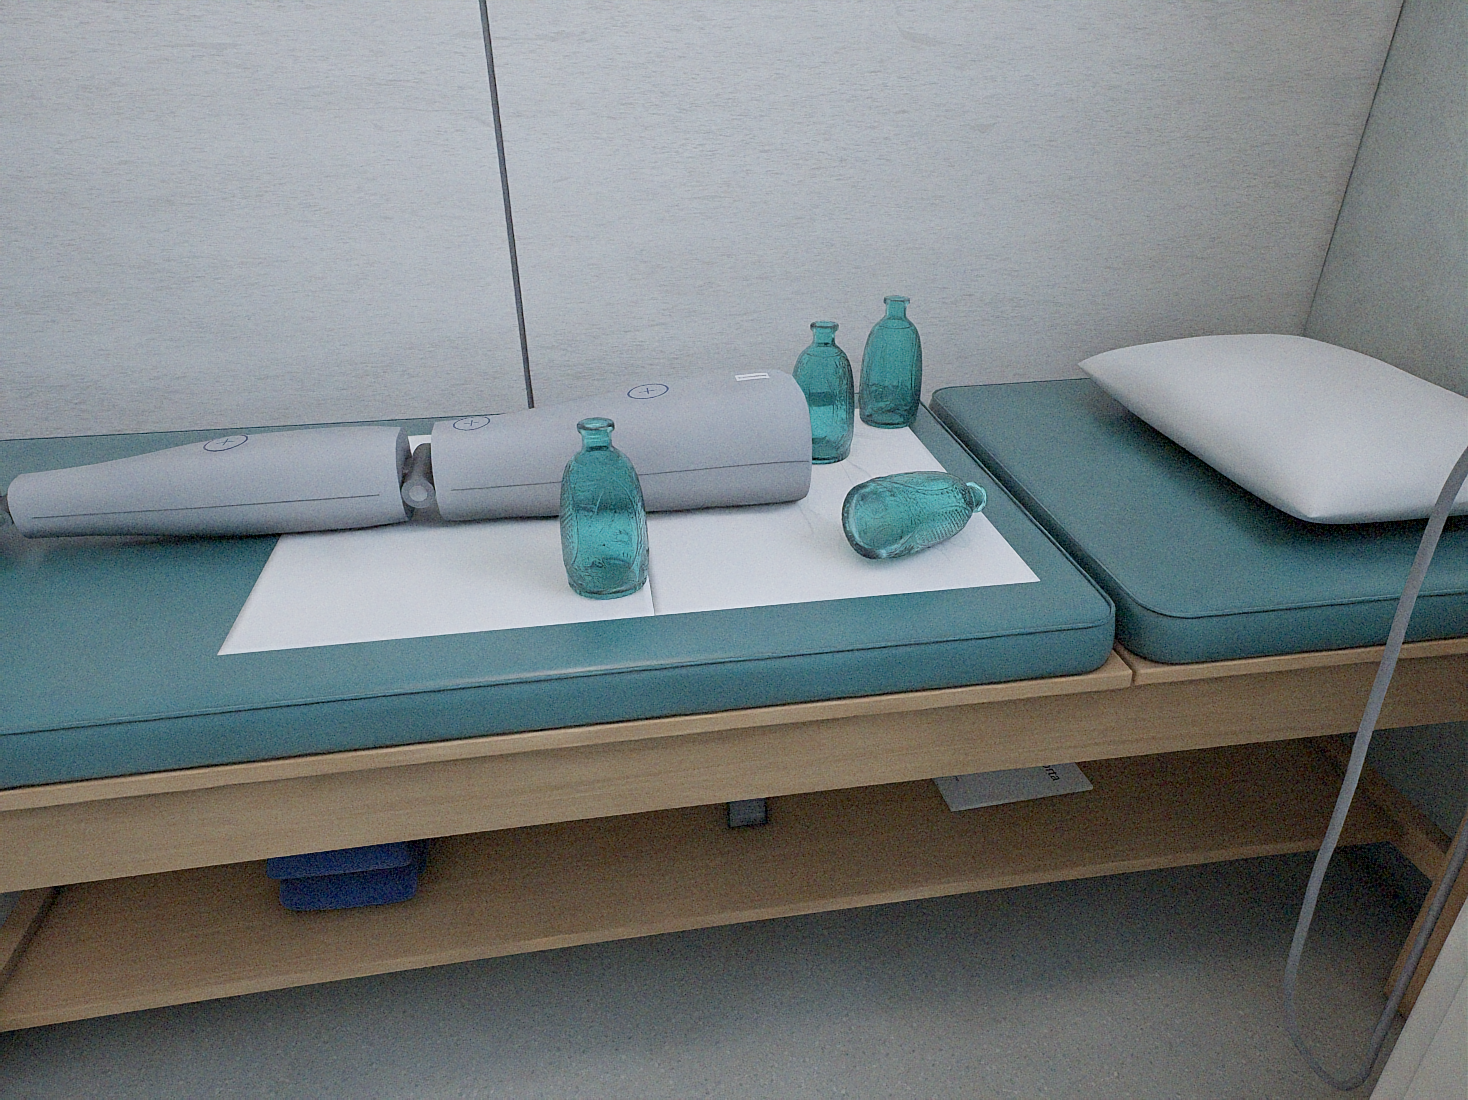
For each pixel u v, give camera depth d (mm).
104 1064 1290
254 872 1256
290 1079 1266
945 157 1391
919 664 888
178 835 877
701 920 1190
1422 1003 899
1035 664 909
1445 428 1045
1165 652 935
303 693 814
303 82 1225
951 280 1478
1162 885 1534
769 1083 1254
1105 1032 1316
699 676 856
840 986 1375
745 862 1263
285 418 1418
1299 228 1530
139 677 831
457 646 869
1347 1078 1266
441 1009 1349
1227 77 1403
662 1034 1313
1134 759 1436
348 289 1347
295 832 896
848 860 1265
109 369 1349
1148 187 1459
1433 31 1354
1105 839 1298
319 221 1301
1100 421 1340
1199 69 1391
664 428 1026
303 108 1238
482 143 1287
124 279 1299
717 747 929
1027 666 908
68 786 806
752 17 1268
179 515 1004
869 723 945
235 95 1221
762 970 1398
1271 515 1088
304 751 827
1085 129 1404
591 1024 1326
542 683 837
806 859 1267
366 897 1194
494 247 1351
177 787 823
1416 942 966
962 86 1349
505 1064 1278
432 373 1420
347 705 815
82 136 1217
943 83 1344
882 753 967
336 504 1017
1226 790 1380
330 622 904
